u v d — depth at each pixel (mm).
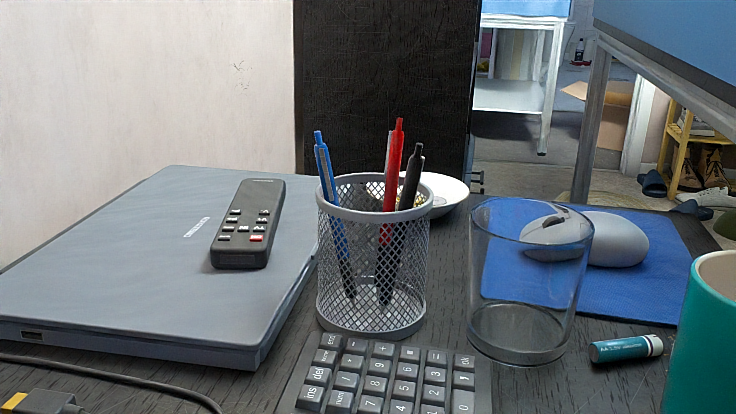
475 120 4159
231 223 512
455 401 347
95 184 664
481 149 3517
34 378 383
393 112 1314
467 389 361
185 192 628
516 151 3500
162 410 359
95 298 432
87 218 563
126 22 693
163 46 778
